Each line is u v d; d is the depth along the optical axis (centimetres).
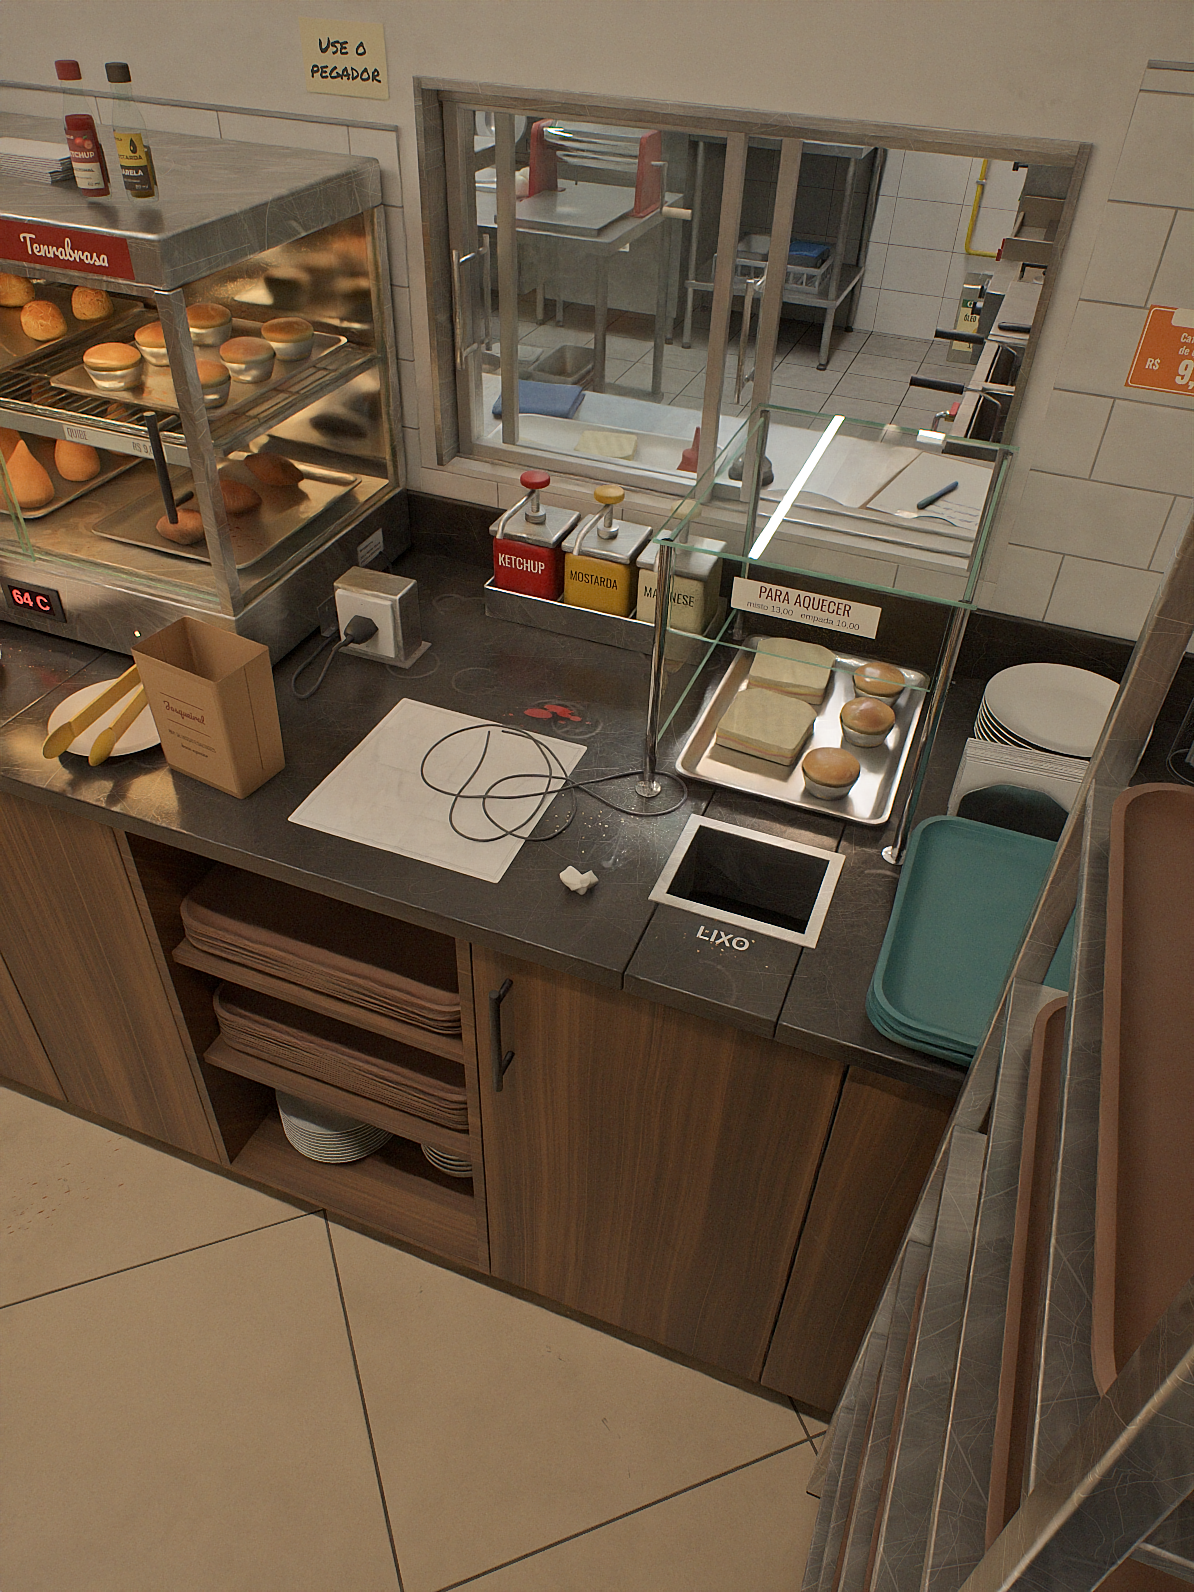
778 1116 121.8
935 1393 83.5
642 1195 141.4
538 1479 159.7
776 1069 117.2
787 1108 120.4
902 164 512.5
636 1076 127.0
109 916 149.2
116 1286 179.1
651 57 128.7
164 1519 154.5
